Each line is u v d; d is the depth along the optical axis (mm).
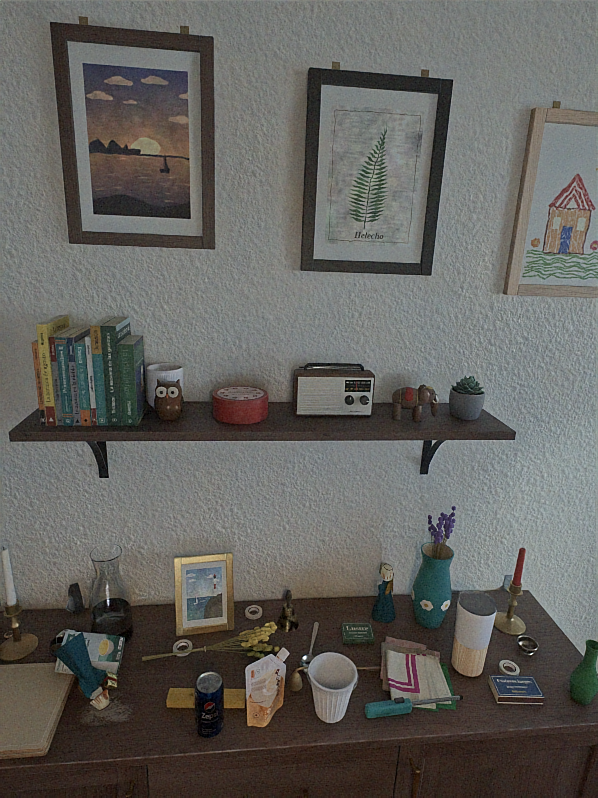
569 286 1285
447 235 1235
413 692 1164
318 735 1063
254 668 1037
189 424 1121
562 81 1162
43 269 1156
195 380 1271
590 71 1162
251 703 1056
